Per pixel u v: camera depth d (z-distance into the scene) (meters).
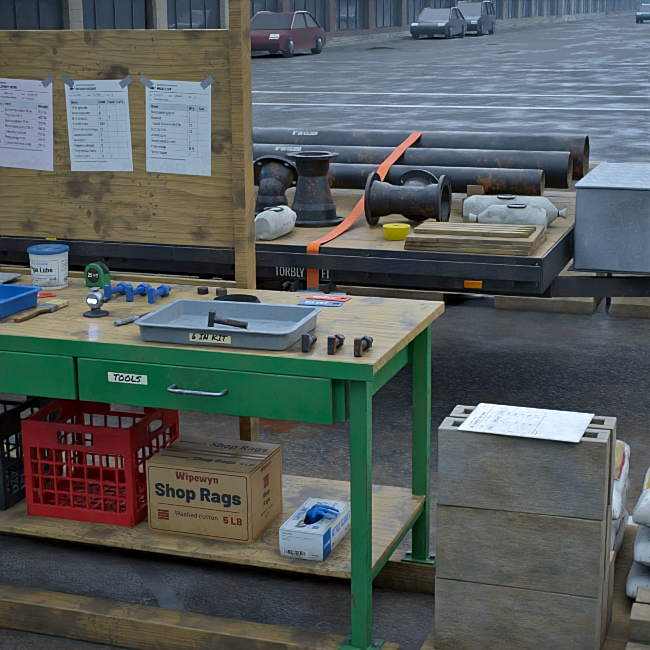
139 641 3.549
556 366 6.285
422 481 3.829
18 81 4.137
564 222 5.836
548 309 7.374
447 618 3.263
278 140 6.918
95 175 4.123
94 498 3.816
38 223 4.230
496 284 5.115
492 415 3.231
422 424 3.789
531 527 3.133
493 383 6.015
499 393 5.861
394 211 5.724
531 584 3.165
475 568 3.204
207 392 3.239
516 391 5.888
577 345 6.664
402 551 3.959
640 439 5.226
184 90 3.959
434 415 5.558
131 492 3.600
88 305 3.631
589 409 5.617
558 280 5.458
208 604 3.826
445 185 5.704
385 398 5.804
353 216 5.797
